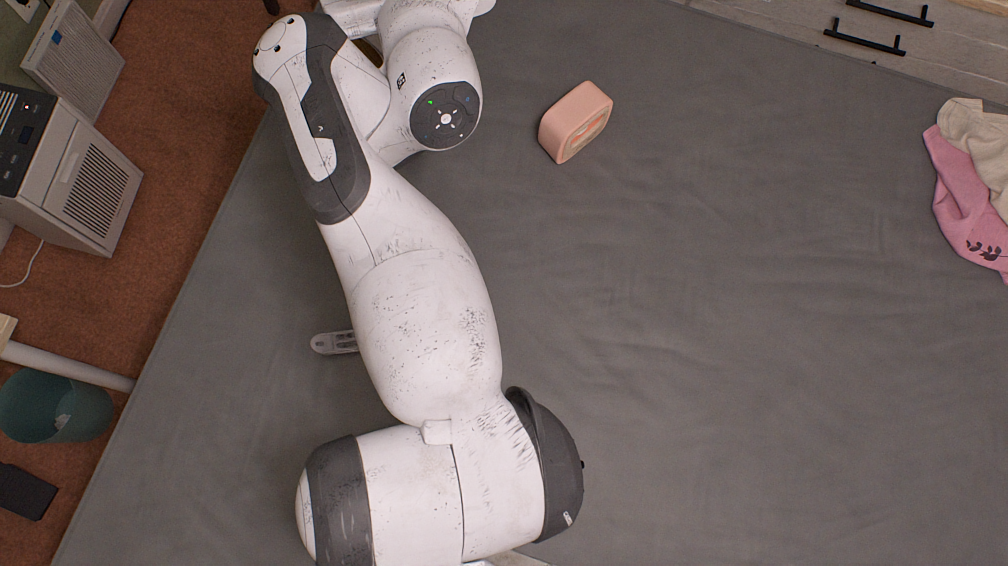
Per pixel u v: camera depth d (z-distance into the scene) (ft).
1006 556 3.778
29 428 6.209
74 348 6.823
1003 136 4.188
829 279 4.134
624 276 4.120
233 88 7.513
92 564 3.699
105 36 7.560
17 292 6.947
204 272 4.087
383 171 1.981
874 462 3.886
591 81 4.420
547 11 4.535
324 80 2.111
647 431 3.908
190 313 4.028
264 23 7.706
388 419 3.903
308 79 2.134
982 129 4.199
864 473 3.871
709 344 4.031
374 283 1.836
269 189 4.215
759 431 3.917
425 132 2.311
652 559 3.748
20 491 6.368
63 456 6.579
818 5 5.039
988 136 4.197
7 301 6.924
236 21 7.707
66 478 6.533
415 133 2.311
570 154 4.181
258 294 4.061
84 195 6.357
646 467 3.862
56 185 5.967
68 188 6.125
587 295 4.089
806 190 4.266
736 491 3.838
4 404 6.002
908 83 4.451
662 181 4.266
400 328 1.736
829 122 4.377
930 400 3.973
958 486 3.862
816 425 3.930
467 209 4.204
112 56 7.366
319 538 1.691
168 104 7.457
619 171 4.277
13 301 6.925
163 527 3.749
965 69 5.176
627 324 4.051
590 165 4.284
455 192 4.229
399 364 1.706
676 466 3.865
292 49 2.194
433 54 2.292
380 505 1.697
